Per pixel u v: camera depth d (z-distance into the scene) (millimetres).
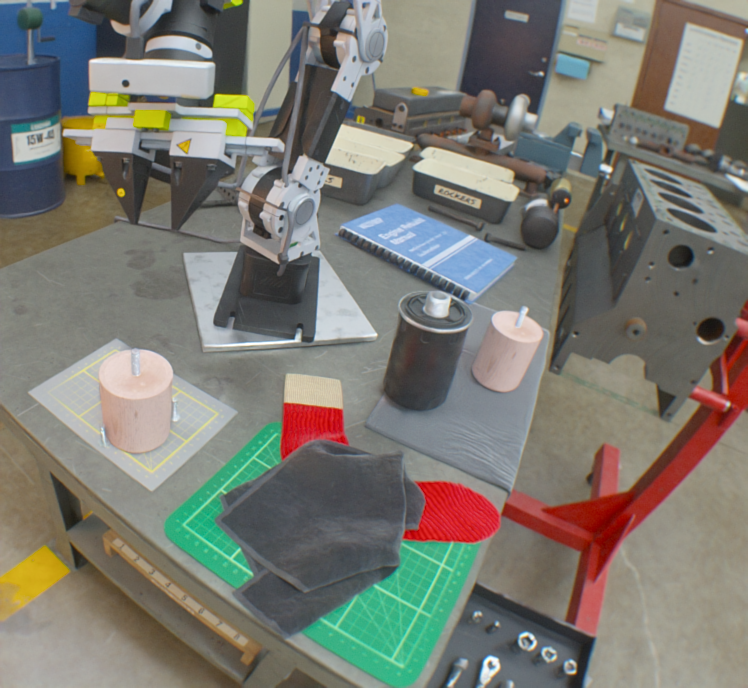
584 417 1457
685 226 511
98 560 836
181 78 339
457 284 712
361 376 548
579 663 517
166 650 840
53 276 706
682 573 827
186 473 420
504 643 592
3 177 2580
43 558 1023
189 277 707
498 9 4414
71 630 863
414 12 4955
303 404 500
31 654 797
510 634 605
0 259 2290
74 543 875
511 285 746
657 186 678
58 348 566
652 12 3308
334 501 380
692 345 522
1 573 968
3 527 1086
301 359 574
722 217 568
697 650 610
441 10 4749
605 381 1625
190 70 335
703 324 545
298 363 567
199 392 514
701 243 488
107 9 357
